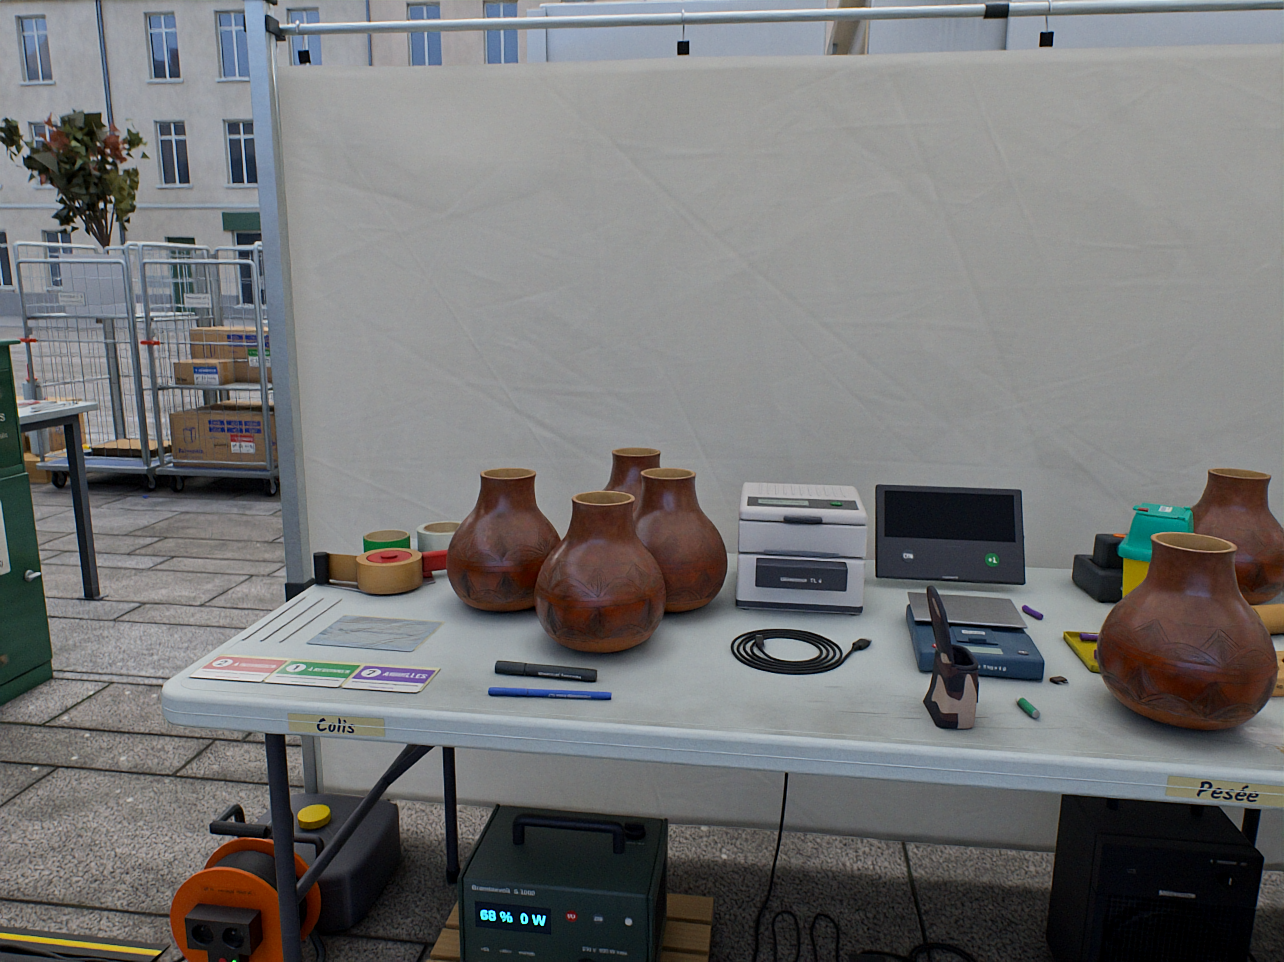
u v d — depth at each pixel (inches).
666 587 55.70
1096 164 66.91
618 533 50.30
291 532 78.61
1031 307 69.44
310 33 72.29
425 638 53.58
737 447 74.54
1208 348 68.42
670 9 107.30
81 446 142.31
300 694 46.24
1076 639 54.23
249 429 213.85
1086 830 63.46
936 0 102.43
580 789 82.39
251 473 212.48
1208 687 40.82
